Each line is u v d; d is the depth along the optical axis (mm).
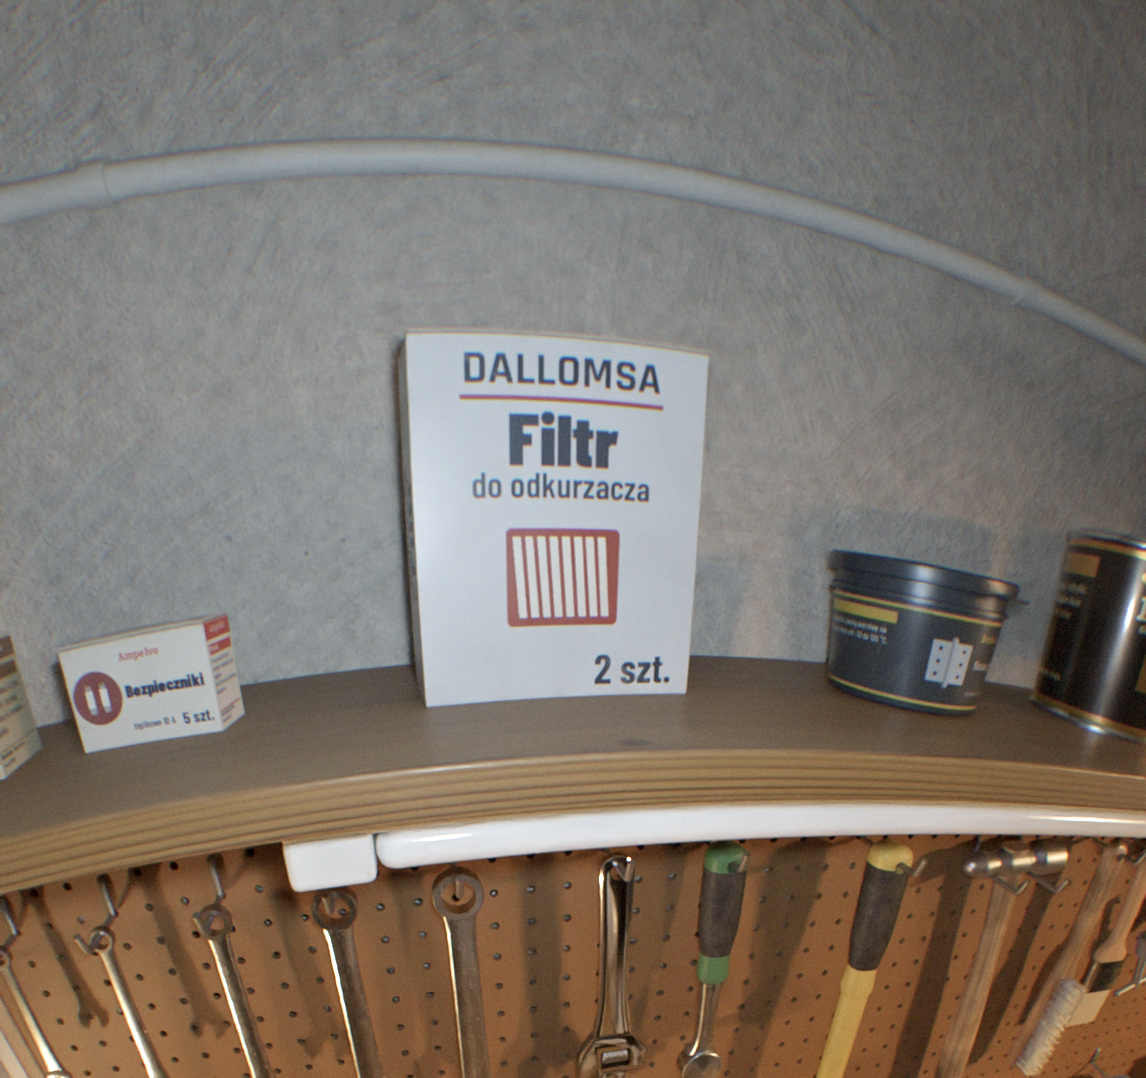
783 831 287
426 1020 498
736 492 329
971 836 499
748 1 145
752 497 332
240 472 271
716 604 373
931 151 197
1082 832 324
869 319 265
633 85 173
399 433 278
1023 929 583
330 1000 468
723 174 198
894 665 291
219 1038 464
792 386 290
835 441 314
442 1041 514
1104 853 501
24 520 249
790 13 149
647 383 202
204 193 175
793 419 304
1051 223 221
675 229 226
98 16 109
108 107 136
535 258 229
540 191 206
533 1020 521
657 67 167
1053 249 232
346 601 330
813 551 359
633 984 521
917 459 325
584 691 282
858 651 301
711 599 371
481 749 219
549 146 183
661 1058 579
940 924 553
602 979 468
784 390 292
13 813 198
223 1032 462
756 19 151
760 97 179
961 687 291
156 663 234
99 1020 429
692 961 551
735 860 424
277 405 254
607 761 218
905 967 577
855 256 240
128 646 227
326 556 311
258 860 391
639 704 273
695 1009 552
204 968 428
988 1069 718
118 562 281
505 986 495
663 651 279
